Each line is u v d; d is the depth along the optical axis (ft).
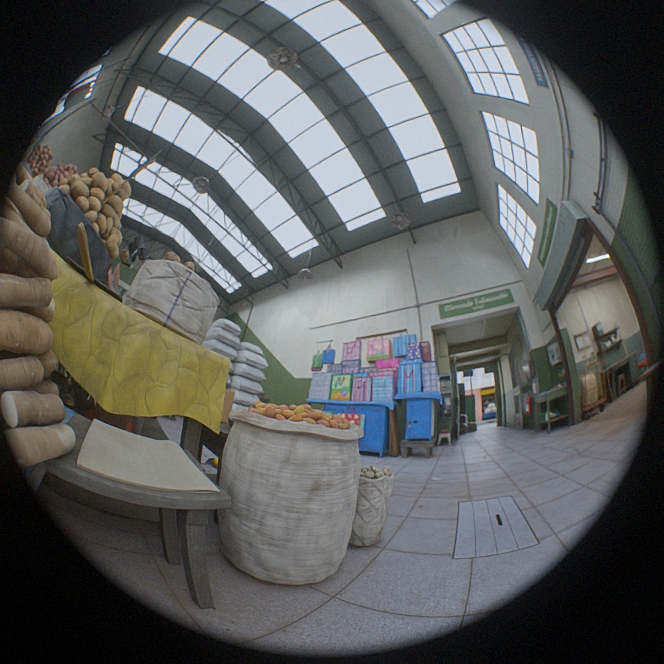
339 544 1.031
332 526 1.091
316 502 1.158
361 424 9.778
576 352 5.831
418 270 18.225
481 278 13.688
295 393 20.318
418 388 9.576
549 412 5.104
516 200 7.710
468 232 16.138
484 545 0.676
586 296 5.864
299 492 1.166
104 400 0.871
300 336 24.001
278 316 28.835
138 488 0.410
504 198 9.717
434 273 16.953
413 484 4.120
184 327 1.931
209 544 0.968
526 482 1.749
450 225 17.910
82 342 0.806
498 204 11.196
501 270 12.599
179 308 1.860
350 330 20.003
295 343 23.956
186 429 1.675
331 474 1.331
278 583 0.581
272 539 0.897
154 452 0.891
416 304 16.619
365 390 10.897
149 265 1.791
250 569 0.666
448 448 9.310
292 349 23.782
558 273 4.878
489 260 13.678
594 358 4.261
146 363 1.392
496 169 8.378
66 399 0.668
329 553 0.907
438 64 4.135
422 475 4.873
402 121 11.877
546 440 3.785
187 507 0.549
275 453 1.353
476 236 15.370
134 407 1.153
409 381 10.077
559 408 5.278
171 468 0.796
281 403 20.774
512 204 8.861
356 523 1.666
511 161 6.019
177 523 1.028
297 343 23.745
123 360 1.149
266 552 0.809
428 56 3.965
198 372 1.860
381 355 16.110
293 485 1.196
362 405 10.567
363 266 23.137
